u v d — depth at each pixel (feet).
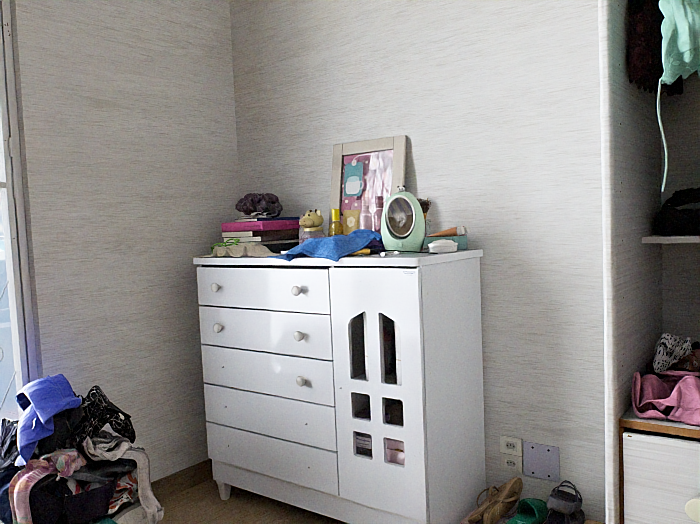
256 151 8.733
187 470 8.261
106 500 5.752
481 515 6.181
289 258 6.577
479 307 6.764
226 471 7.736
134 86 7.628
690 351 4.770
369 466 6.287
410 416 5.937
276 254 7.179
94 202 7.227
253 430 7.286
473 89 6.693
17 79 6.585
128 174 7.576
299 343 6.729
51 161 6.818
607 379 4.488
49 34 6.780
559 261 6.285
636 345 4.923
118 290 7.483
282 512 7.487
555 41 6.126
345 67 7.691
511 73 6.424
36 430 5.629
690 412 4.300
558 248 6.280
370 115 7.525
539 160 6.324
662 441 4.335
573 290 6.223
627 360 4.704
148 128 7.793
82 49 7.086
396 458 6.239
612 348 4.450
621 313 4.551
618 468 4.524
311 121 8.088
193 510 7.636
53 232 6.844
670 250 5.610
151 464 7.864
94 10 7.196
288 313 6.791
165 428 8.029
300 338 6.601
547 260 6.359
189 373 8.327
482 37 6.582
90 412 6.254
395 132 7.332
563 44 6.082
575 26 5.999
